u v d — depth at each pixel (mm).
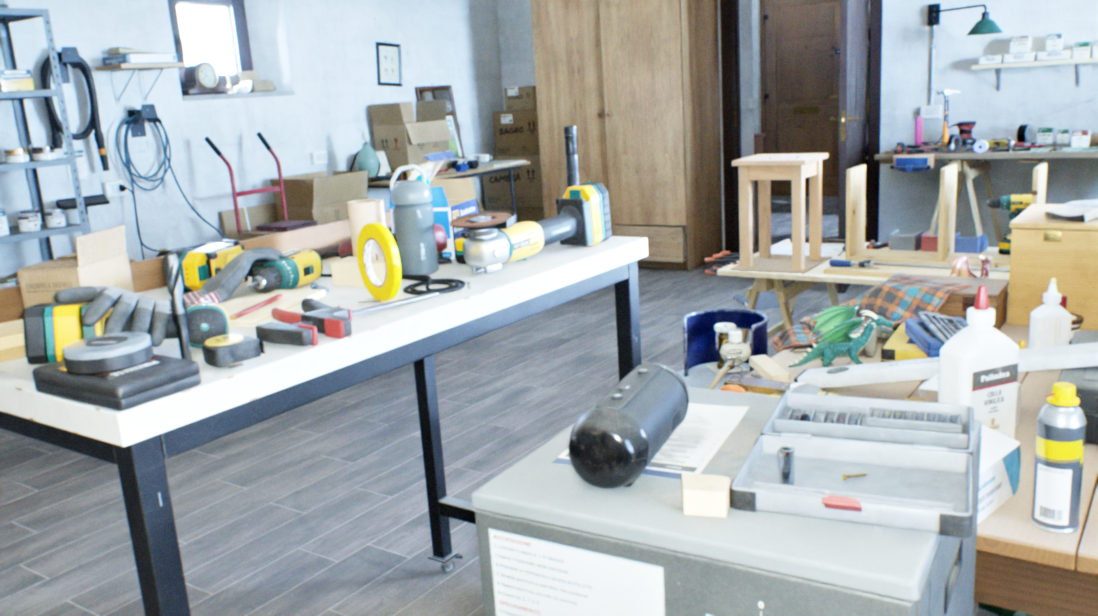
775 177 3708
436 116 6759
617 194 6657
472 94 7452
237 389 1185
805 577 828
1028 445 1427
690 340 2256
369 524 2930
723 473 1017
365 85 6509
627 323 2037
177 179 5380
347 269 1695
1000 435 1274
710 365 2234
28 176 4690
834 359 1916
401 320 1419
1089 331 1682
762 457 1045
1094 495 1252
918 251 3883
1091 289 1976
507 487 1017
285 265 1665
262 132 5841
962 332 1363
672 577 900
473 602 2441
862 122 5945
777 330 4409
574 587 966
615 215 6706
